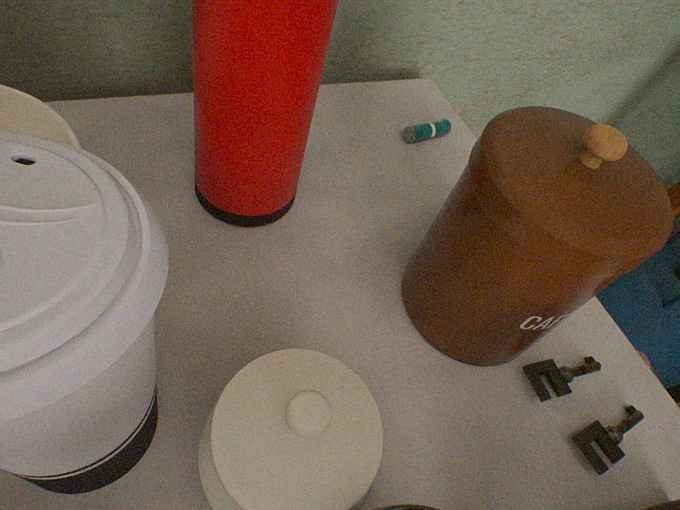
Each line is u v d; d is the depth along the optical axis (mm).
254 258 346
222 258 340
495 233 251
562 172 242
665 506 295
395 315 346
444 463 293
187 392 282
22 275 121
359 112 472
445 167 454
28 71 389
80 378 124
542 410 329
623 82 754
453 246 283
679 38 717
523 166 241
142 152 379
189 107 420
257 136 288
